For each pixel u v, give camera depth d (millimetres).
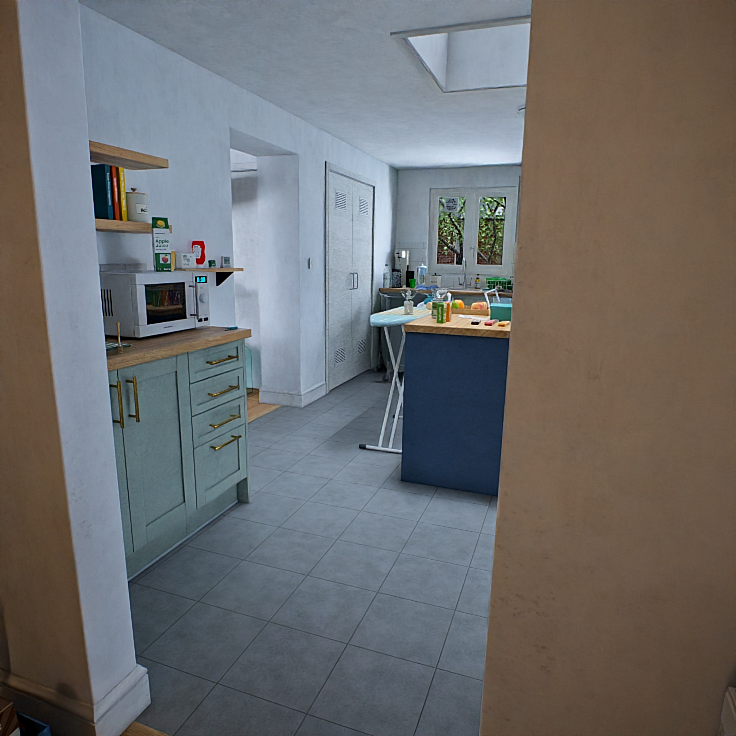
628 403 748
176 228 2880
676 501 750
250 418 4146
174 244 2876
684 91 654
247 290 4894
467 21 2332
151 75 2606
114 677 1375
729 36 627
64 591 1264
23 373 1166
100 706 1324
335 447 3559
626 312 726
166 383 2087
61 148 1103
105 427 1282
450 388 2834
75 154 1136
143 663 1638
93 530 1273
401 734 1409
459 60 3243
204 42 2608
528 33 3085
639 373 735
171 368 2095
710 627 766
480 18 2299
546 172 727
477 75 3225
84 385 1214
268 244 4311
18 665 1396
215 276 3241
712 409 712
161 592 1991
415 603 1958
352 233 5230
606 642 825
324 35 2511
